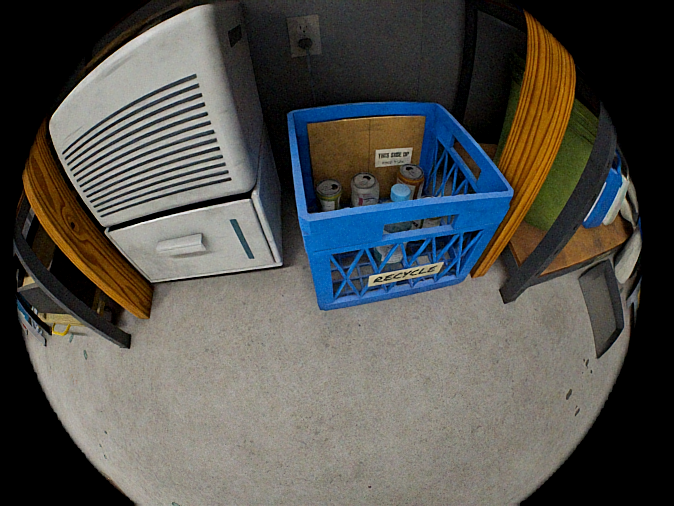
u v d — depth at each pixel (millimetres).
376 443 409
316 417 446
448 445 385
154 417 429
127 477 294
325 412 451
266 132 537
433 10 385
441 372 474
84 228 354
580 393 351
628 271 415
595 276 516
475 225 394
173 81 224
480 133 725
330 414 448
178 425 426
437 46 483
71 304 337
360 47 497
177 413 442
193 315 571
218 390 477
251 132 386
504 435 368
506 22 313
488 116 665
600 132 156
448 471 350
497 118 668
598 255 463
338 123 522
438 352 497
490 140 747
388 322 542
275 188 600
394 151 597
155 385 474
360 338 528
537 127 267
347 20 431
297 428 434
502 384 436
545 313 505
